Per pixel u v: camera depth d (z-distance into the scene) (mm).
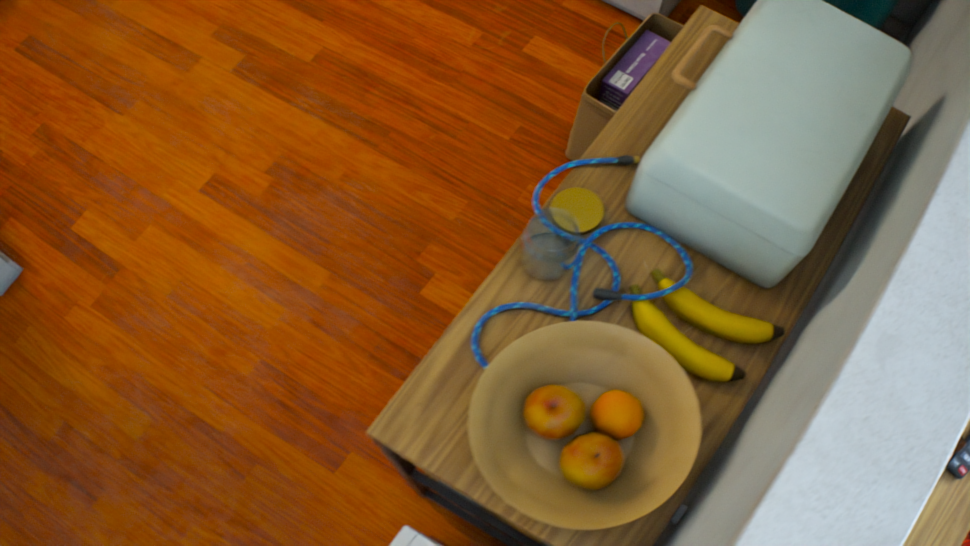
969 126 783
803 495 660
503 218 2107
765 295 1089
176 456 1901
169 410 1939
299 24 2318
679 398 992
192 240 2089
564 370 1038
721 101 998
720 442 1022
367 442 1916
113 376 1967
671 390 1000
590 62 2268
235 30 2314
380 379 1967
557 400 976
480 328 1069
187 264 2067
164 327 2010
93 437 1914
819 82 1010
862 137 983
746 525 654
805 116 992
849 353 704
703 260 1106
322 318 2018
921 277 726
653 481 972
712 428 1029
